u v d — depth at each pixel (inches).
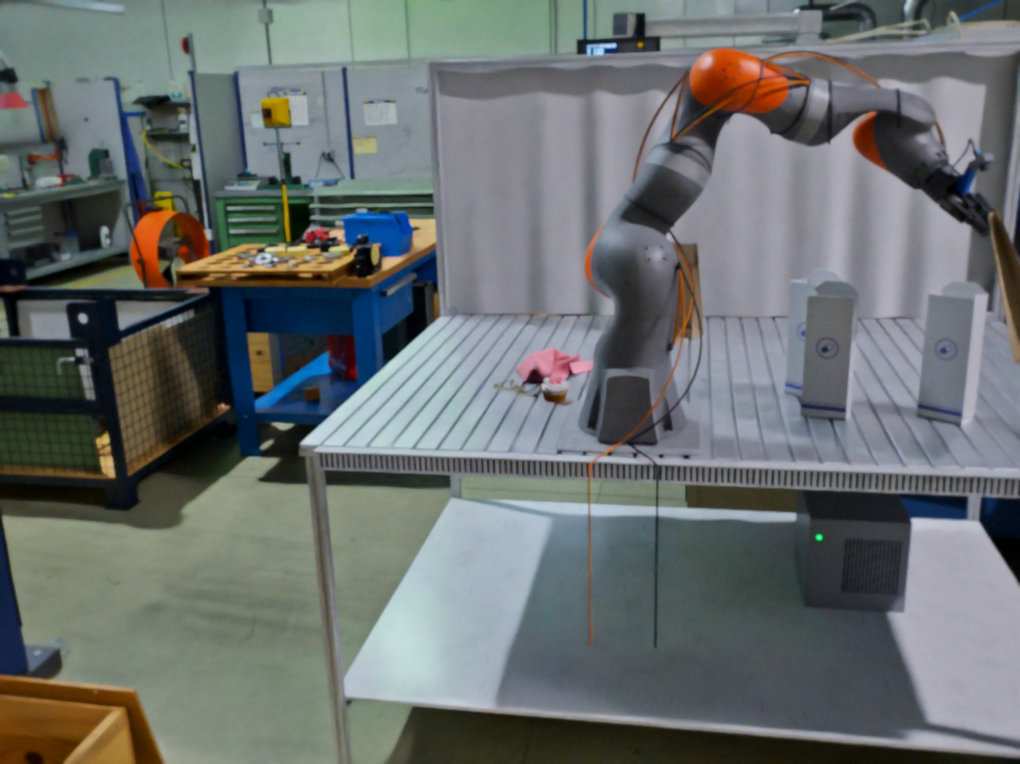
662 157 79.23
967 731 85.97
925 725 86.95
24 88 378.47
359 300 169.87
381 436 86.32
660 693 92.78
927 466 75.70
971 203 77.69
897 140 79.25
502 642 102.26
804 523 109.03
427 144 341.97
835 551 104.65
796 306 91.27
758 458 78.39
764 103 77.71
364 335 171.59
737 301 126.02
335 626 90.77
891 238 120.38
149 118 481.00
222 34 465.14
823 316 84.78
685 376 101.16
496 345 116.02
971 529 124.26
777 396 94.93
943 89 114.37
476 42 442.83
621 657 98.86
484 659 99.30
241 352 177.39
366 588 132.81
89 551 146.55
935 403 85.46
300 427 198.69
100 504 163.67
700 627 103.85
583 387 99.96
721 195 122.48
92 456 161.84
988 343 109.85
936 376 84.88
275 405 184.27
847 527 103.64
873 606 105.67
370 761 98.25
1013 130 113.56
